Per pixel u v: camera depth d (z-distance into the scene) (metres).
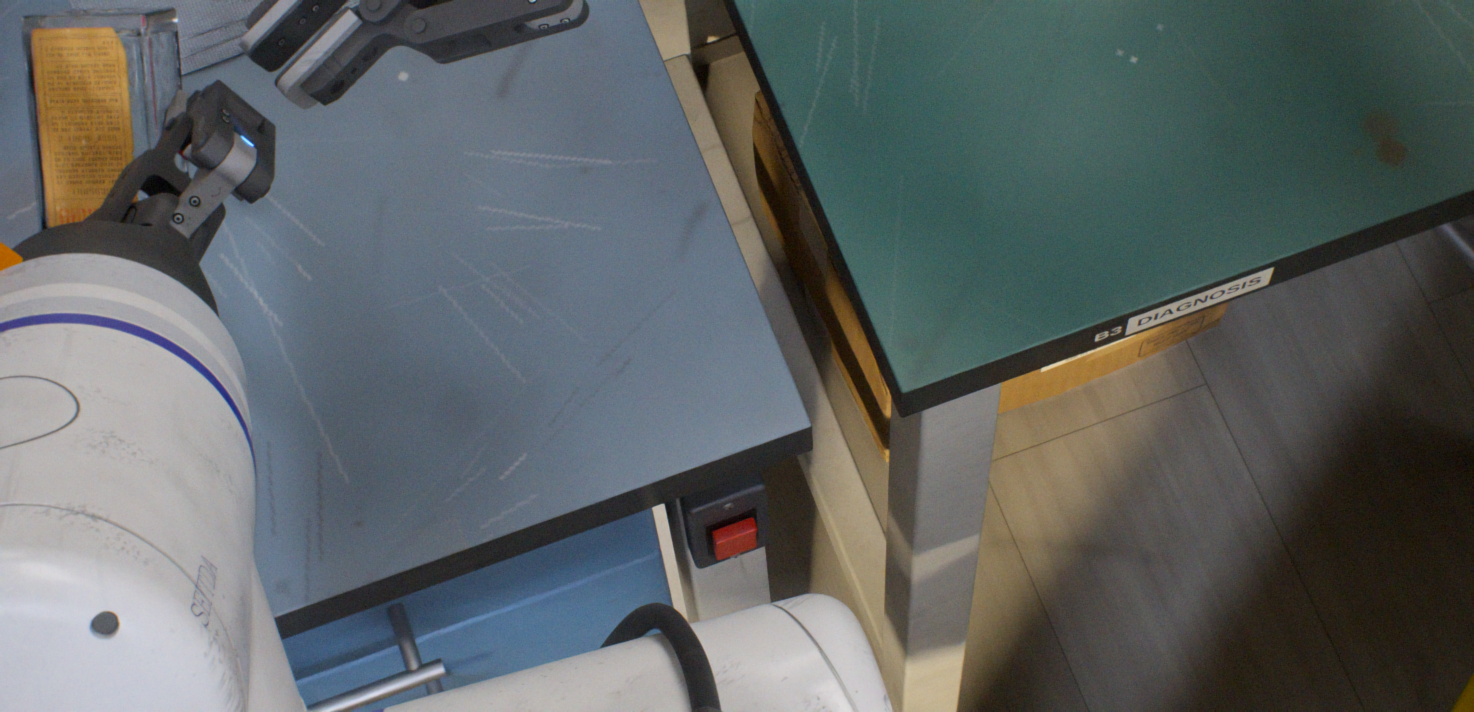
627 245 1.110
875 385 1.765
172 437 0.643
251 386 1.091
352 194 1.126
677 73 1.853
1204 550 1.838
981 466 1.262
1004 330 1.087
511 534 1.061
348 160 1.133
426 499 1.067
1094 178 1.114
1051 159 1.118
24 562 0.564
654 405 1.079
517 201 1.121
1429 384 1.883
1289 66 1.132
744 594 1.309
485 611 1.169
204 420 0.667
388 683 1.104
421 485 1.069
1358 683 1.795
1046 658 1.811
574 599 1.198
